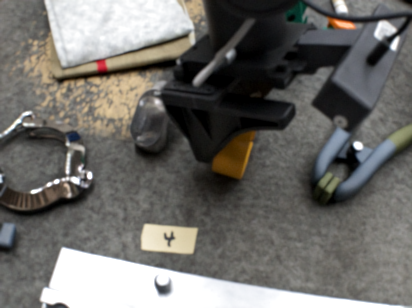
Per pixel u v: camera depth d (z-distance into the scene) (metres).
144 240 0.387
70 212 0.397
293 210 0.416
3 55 0.508
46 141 0.440
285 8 0.231
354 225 0.412
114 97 0.479
